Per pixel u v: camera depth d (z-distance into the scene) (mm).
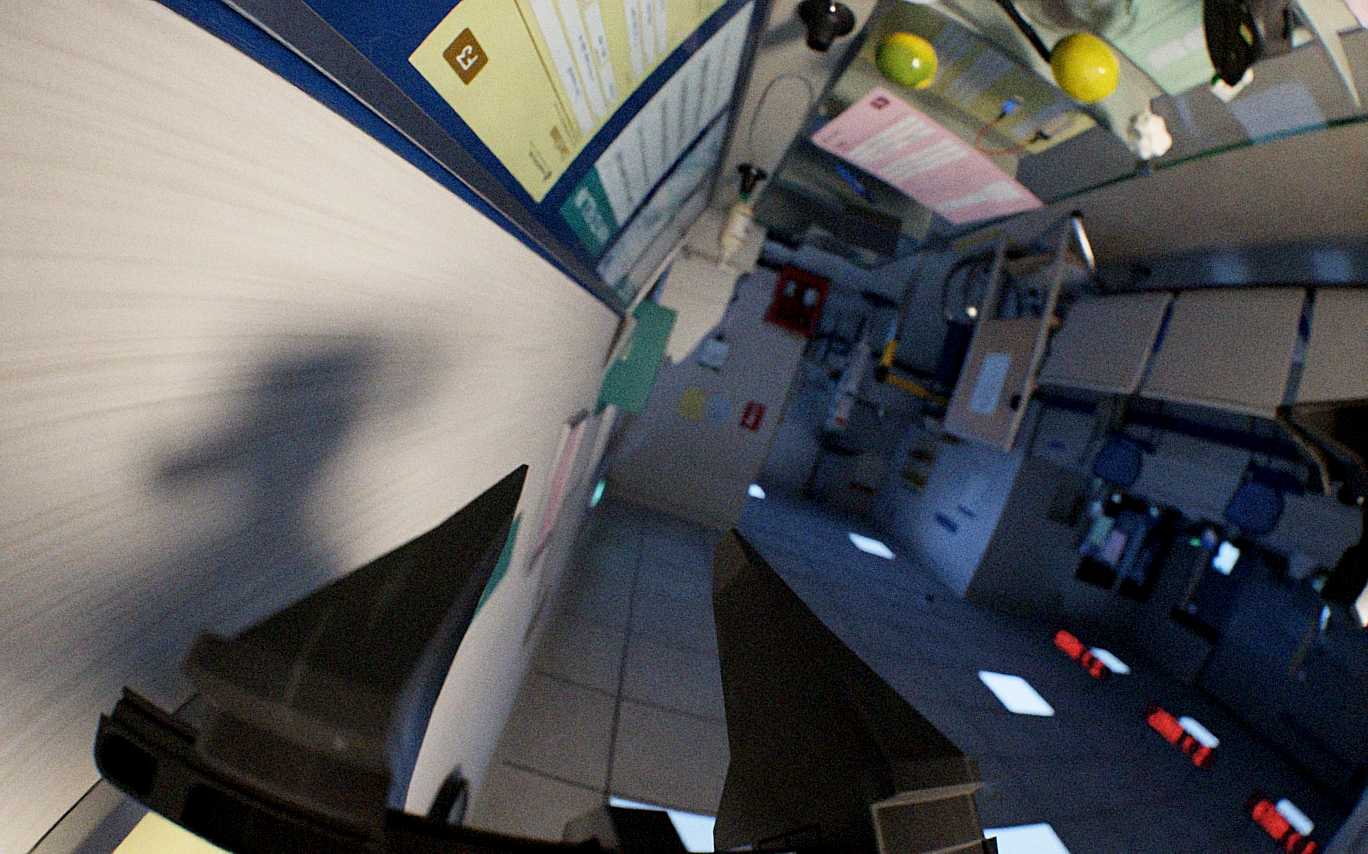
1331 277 685
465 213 270
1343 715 1632
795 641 96
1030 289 2676
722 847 95
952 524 6440
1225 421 2551
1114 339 1356
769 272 4840
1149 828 1649
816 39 373
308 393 184
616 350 1262
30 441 51
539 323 534
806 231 1045
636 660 2526
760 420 5109
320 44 89
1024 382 1809
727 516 5288
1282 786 1773
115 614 86
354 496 252
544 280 491
